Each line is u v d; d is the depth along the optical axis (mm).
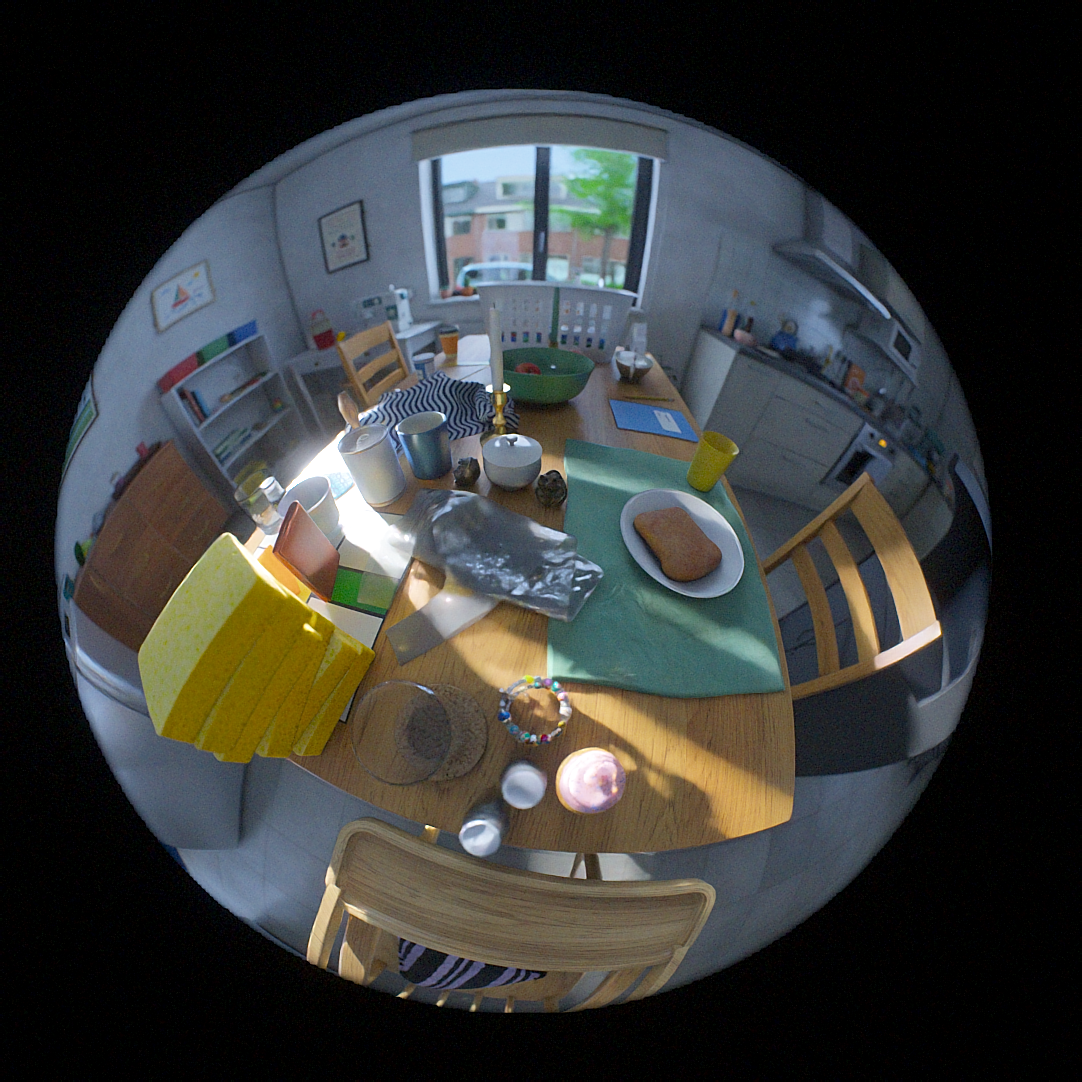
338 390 2082
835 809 428
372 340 893
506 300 711
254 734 132
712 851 513
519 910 130
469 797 201
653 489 416
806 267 578
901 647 185
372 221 901
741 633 293
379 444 343
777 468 1380
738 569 328
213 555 135
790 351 893
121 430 419
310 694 196
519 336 826
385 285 1325
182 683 80
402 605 319
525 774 145
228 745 103
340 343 717
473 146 486
